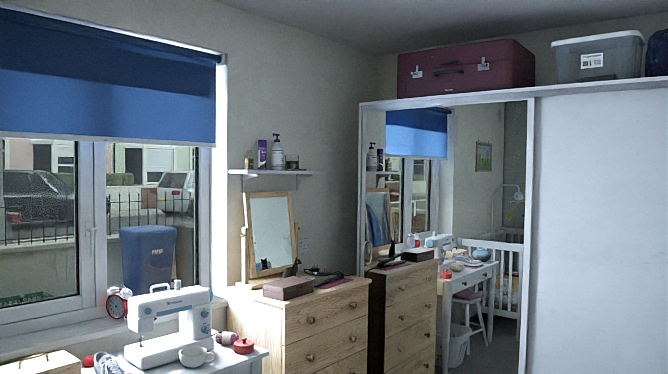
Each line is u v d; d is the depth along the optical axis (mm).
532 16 2537
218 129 2527
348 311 2592
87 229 2066
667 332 1901
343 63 3211
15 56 1756
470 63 2462
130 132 2131
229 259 2524
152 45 2156
